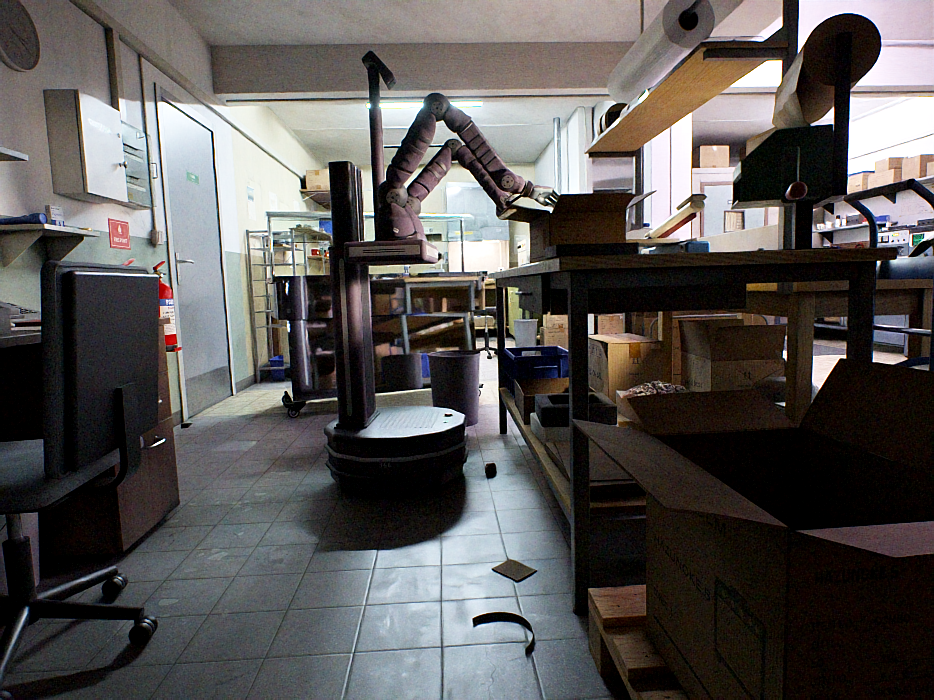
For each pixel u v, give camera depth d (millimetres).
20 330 1563
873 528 649
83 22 2852
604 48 4676
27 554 1360
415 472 2294
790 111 1471
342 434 2327
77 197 2710
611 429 1043
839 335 7591
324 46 4553
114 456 1415
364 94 4678
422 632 1413
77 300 1143
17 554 1342
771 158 1457
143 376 1450
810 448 1079
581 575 1449
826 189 1428
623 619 1199
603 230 1730
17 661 1343
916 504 841
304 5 3913
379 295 3879
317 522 2100
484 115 6629
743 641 770
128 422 1343
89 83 2886
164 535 2026
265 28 4237
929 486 817
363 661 1309
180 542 1966
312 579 1688
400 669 1278
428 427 2389
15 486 1157
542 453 1957
